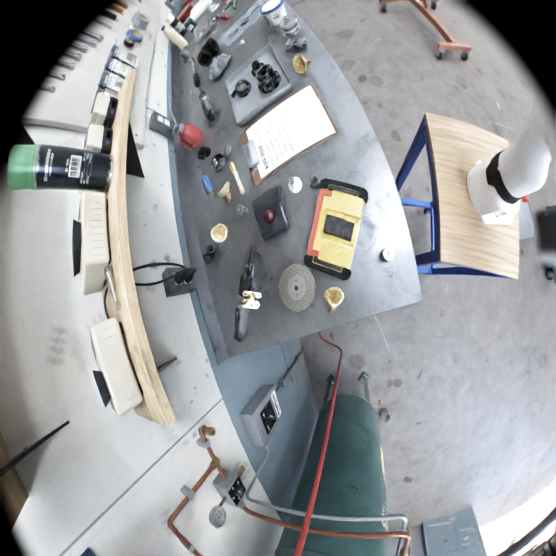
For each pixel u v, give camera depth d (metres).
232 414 0.645
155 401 0.196
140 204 0.364
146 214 0.390
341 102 0.302
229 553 0.413
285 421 1.029
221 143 0.465
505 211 0.182
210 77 0.364
